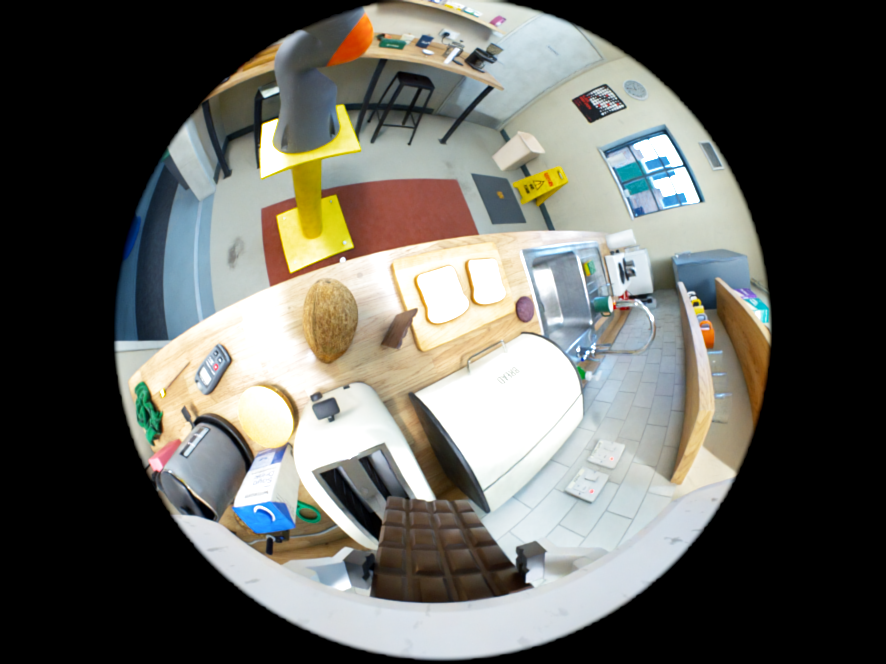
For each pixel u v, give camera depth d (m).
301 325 0.341
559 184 1.659
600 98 0.739
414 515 0.108
